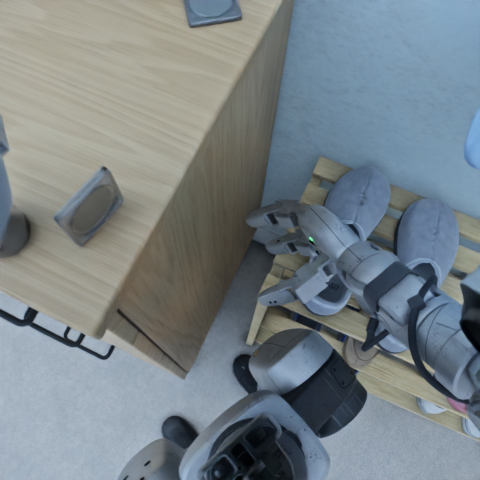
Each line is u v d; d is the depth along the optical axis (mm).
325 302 654
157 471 495
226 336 1233
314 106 716
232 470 390
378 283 429
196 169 444
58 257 343
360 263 456
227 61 410
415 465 1125
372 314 466
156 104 393
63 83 399
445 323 367
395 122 668
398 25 524
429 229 693
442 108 605
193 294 714
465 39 501
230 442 385
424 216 711
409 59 559
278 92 697
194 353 1044
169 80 402
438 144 669
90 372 1194
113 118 387
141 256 352
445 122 625
